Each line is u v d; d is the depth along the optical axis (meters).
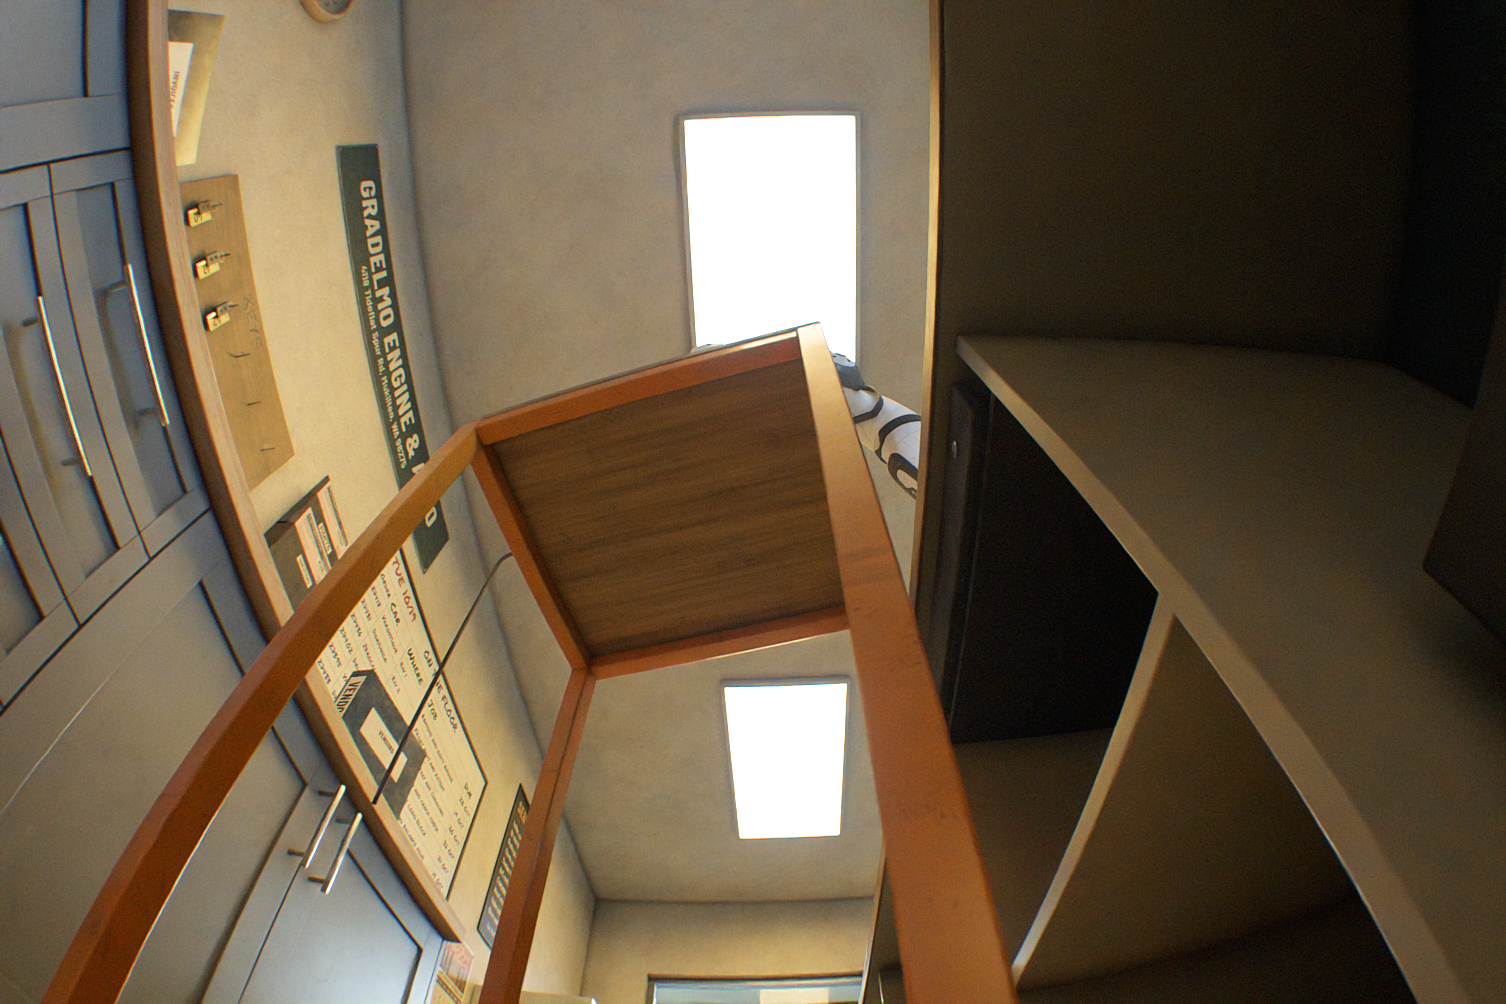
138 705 0.601
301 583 1.543
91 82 0.436
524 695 3.325
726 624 0.924
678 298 2.454
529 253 2.350
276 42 1.277
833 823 3.769
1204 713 0.370
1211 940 0.538
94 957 0.183
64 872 0.422
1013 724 0.833
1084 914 0.477
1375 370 0.674
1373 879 0.160
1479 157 0.473
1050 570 0.724
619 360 2.556
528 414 0.753
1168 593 0.321
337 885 0.960
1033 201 0.647
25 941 0.334
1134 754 0.383
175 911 0.580
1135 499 0.381
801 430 0.799
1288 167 0.612
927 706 0.240
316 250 1.655
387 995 1.018
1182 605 0.307
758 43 2.033
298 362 1.620
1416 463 0.427
